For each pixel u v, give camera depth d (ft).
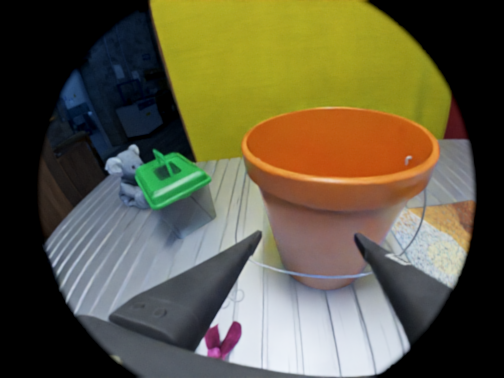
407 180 0.522
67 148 5.741
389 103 2.808
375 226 0.700
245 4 2.182
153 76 19.753
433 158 0.563
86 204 2.431
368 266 1.228
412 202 1.624
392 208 0.649
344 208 0.584
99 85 12.804
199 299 0.229
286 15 2.207
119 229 1.903
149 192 1.376
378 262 0.305
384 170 1.065
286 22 2.261
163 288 0.245
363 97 2.760
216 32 2.440
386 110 2.879
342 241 0.757
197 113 3.132
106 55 13.088
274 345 0.949
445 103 2.620
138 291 1.304
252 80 2.771
